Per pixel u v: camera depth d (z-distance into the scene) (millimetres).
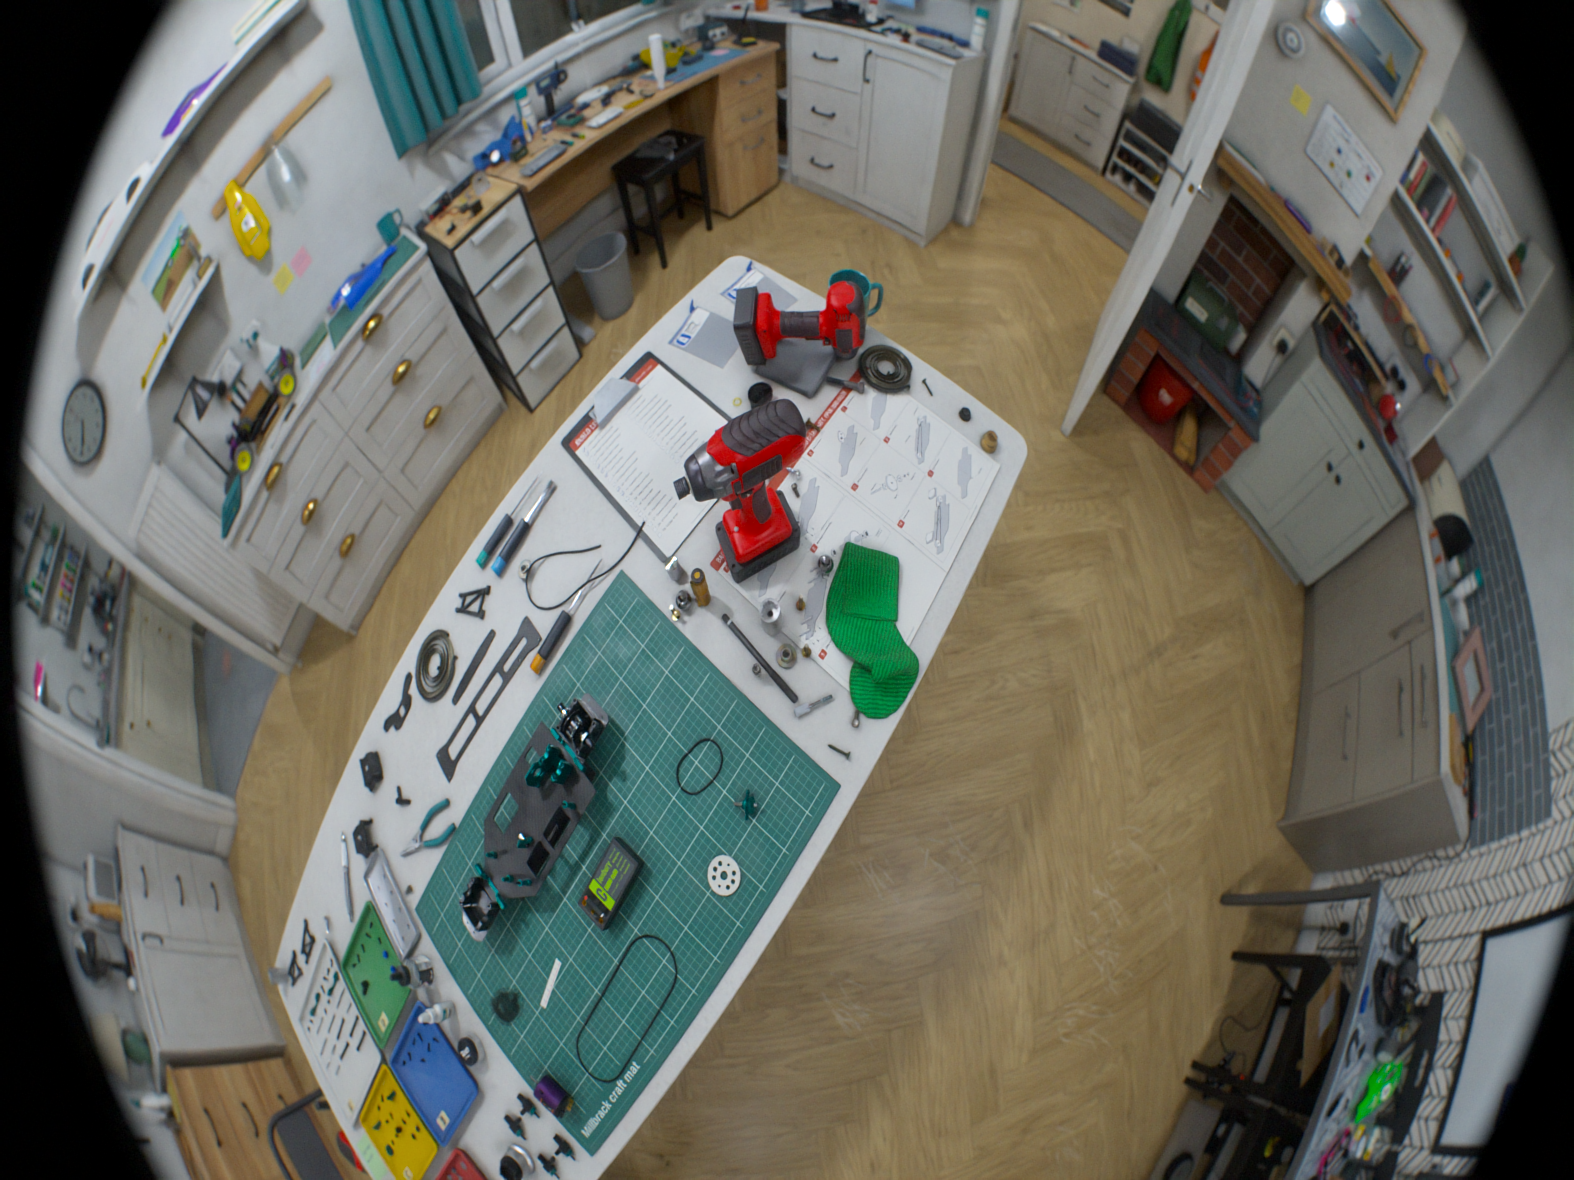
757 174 2073
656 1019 476
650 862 544
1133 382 1667
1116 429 1758
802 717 614
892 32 1385
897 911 1177
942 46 1337
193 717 933
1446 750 388
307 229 718
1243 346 1424
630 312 1899
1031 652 1425
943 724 1350
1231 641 1446
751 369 805
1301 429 1143
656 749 591
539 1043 446
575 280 2005
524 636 635
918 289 1972
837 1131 956
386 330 1029
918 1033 1059
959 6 1325
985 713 1361
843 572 673
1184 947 1081
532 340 1528
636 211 2148
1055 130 2698
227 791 1010
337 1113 296
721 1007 490
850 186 2060
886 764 1311
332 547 1123
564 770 526
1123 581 1517
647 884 534
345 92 566
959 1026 1061
